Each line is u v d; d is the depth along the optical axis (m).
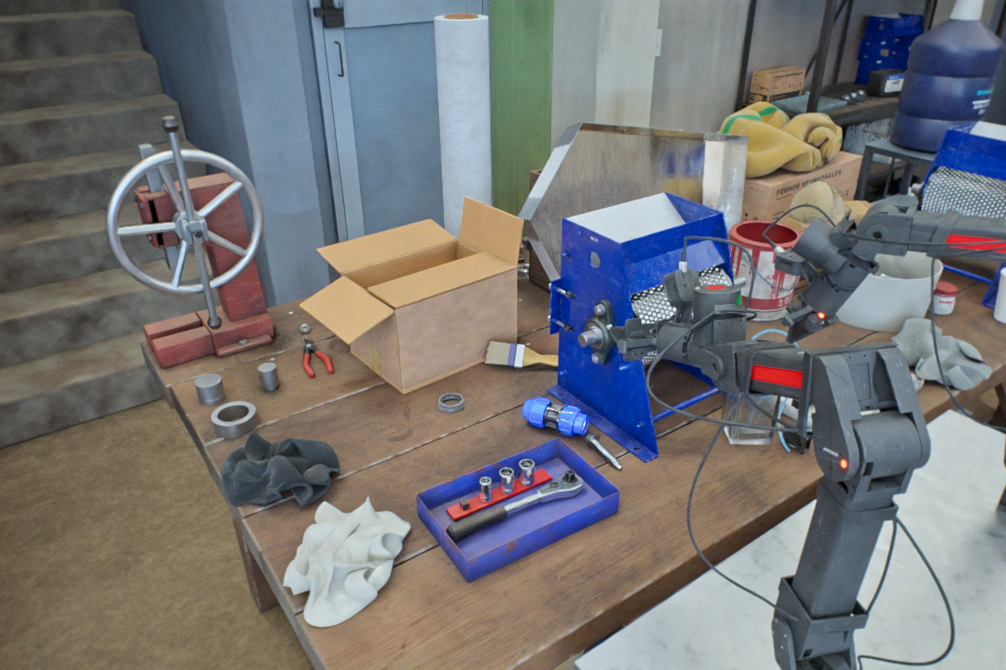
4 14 3.913
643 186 1.864
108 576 2.223
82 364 2.935
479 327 1.592
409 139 3.489
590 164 1.758
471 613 1.046
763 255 1.722
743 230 1.859
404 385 1.519
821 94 4.098
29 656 1.982
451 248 1.740
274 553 1.146
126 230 1.434
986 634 0.968
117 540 2.352
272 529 1.191
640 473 1.308
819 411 0.719
